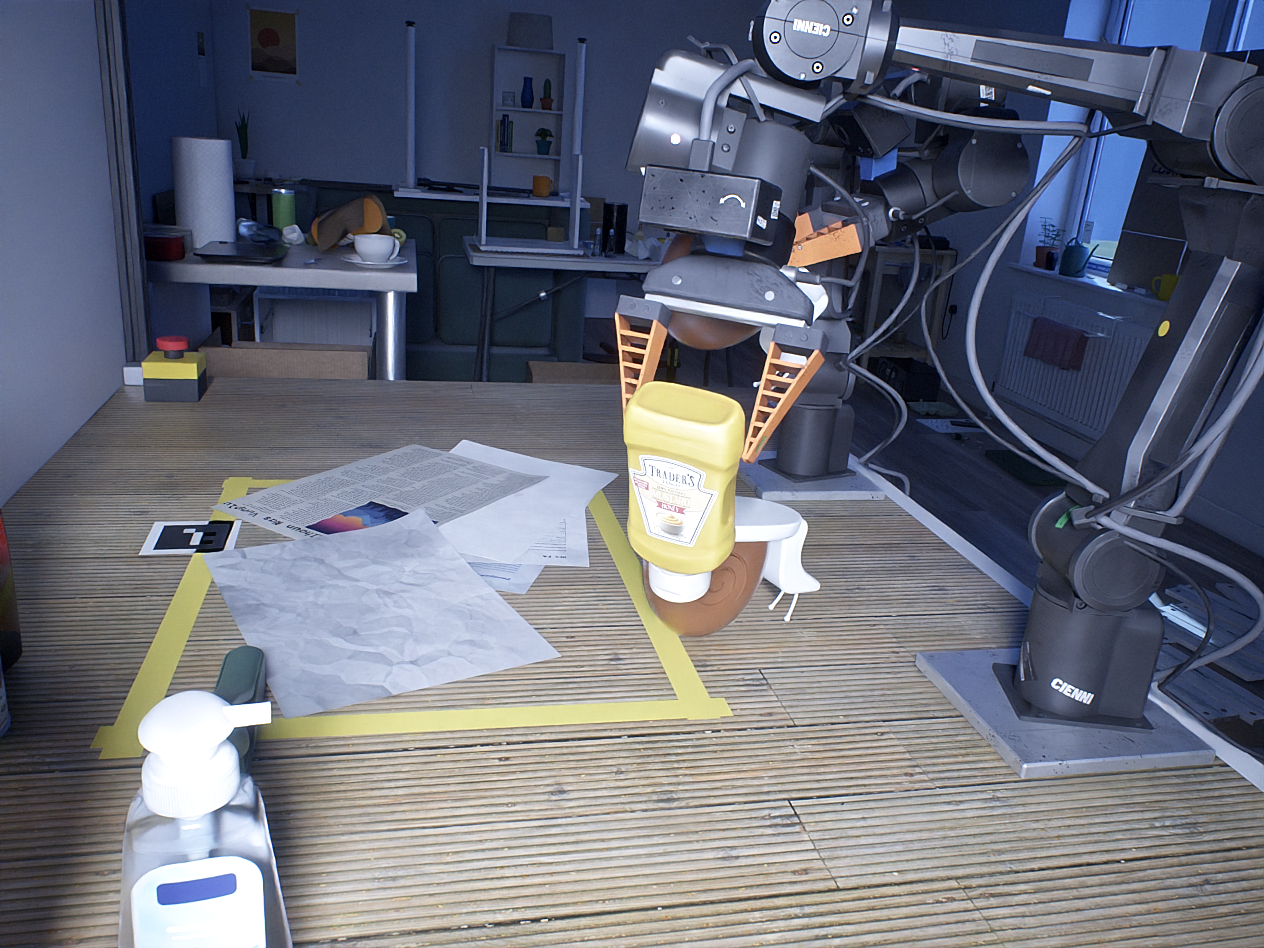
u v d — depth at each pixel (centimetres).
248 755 62.6
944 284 546.4
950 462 427.4
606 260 394.1
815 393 118.7
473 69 659.4
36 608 79.7
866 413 495.2
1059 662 72.1
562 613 85.7
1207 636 70.4
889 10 58.2
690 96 59.7
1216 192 63.8
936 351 565.9
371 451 122.2
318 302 415.0
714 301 61.5
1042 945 53.6
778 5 57.3
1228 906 57.5
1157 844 62.3
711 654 80.9
